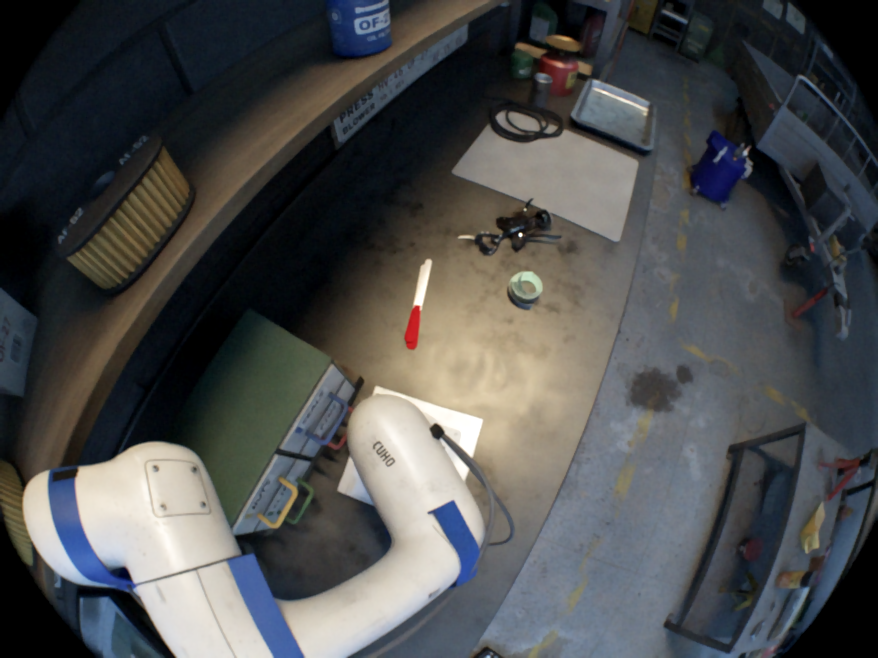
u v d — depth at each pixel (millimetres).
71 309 219
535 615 1083
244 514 361
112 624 357
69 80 179
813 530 612
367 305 667
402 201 776
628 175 819
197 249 253
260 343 447
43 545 81
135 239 215
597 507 1264
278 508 451
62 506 105
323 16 447
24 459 155
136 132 315
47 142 195
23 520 113
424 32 392
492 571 472
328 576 466
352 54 353
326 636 150
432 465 280
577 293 676
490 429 570
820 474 759
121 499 133
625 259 711
